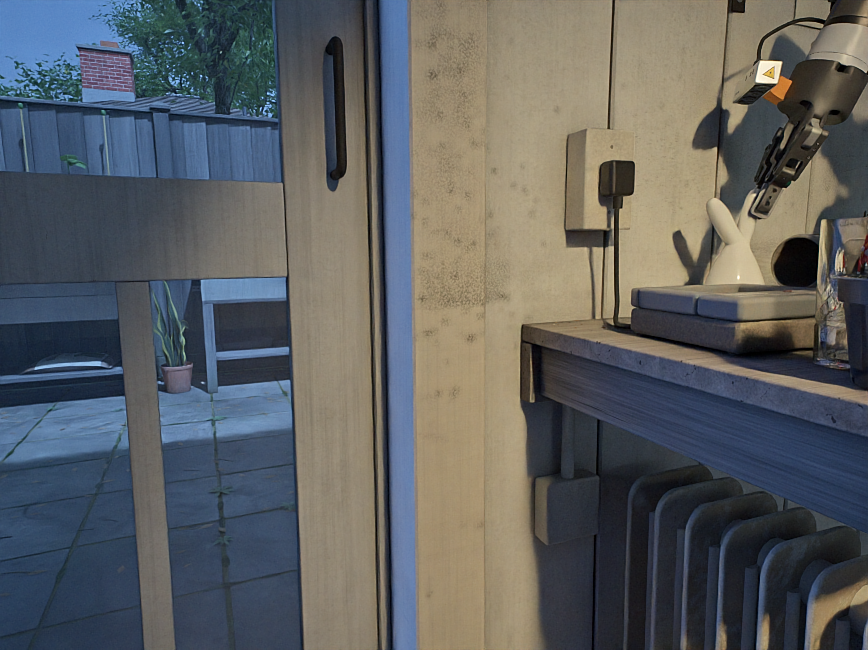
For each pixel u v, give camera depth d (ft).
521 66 2.136
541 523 2.359
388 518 2.431
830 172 2.832
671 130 2.436
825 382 1.271
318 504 2.360
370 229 2.273
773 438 1.337
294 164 2.156
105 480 7.304
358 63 2.199
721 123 2.546
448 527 2.171
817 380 1.290
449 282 2.046
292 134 2.140
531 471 2.385
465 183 2.021
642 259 2.466
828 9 2.672
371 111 2.188
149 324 2.044
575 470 2.455
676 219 2.508
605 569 2.606
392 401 2.293
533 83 2.164
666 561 2.215
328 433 2.338
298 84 2.126
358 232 2.280
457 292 2.063
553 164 2.241
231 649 4.220
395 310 2.186
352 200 2.255
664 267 2.517
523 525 2.403
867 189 2.948
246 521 6.147
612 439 2.528
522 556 2.421
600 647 2.652
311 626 2.416
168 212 2.018
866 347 1.178
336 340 2.301
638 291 1.909
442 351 2.070
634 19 2.297
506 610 2.424
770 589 1.789
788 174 2.136
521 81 2.144
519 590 2.437
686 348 1.696
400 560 2.321
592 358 1.866
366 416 2.391
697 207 2.544
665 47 2.370
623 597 2.668
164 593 2.180
